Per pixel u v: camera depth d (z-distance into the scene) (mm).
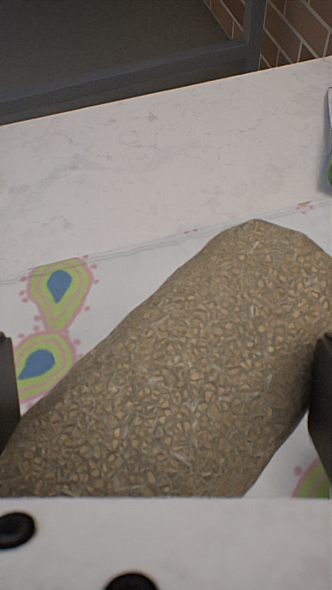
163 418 120
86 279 364
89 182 422
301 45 1362
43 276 367
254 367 128
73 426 122
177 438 119
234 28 1775
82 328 341
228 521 64
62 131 462
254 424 128
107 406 122
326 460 124
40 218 401
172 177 421
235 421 124
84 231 392
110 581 54
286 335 133
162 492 115
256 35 1405
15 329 343
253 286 136
